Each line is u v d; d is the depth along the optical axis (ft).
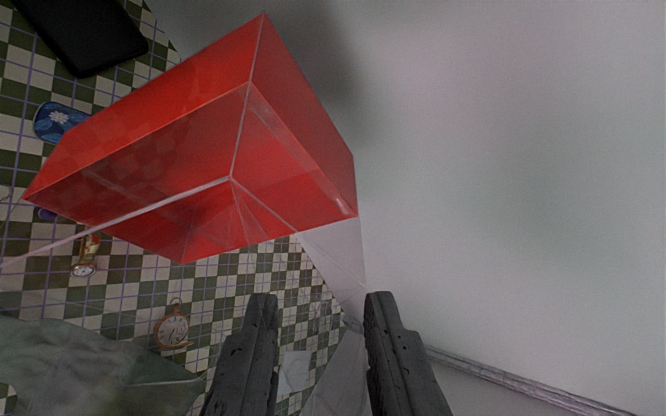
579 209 0.897
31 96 1.062
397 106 0.998
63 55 1.075
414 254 1.459
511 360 1.602
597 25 0.631
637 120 0.695
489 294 1.356
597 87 0.695
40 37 1.077
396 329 0.348
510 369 1.664
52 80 1.102
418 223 1.305
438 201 1.166
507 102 0.815
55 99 1.109
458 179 1.054
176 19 1.289
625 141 0.732
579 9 0.630
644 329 1.044
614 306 1.049
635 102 0.677
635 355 1.138
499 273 1.240
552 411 1.529
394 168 1.177
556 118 0.778
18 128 1.039
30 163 1.062
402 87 0.946
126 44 1.204
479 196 1.053
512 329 1.429
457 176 1.048
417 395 0.275
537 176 0.901
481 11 0.719
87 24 1.108
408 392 0.278
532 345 1.427
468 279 1.366
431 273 1.484
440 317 1.703
